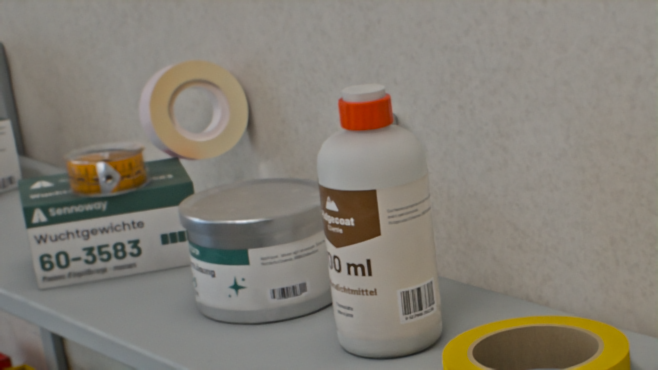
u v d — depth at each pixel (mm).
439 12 1081
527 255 1093
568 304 1077
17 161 1484
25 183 1231
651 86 955
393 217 961
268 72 1262
